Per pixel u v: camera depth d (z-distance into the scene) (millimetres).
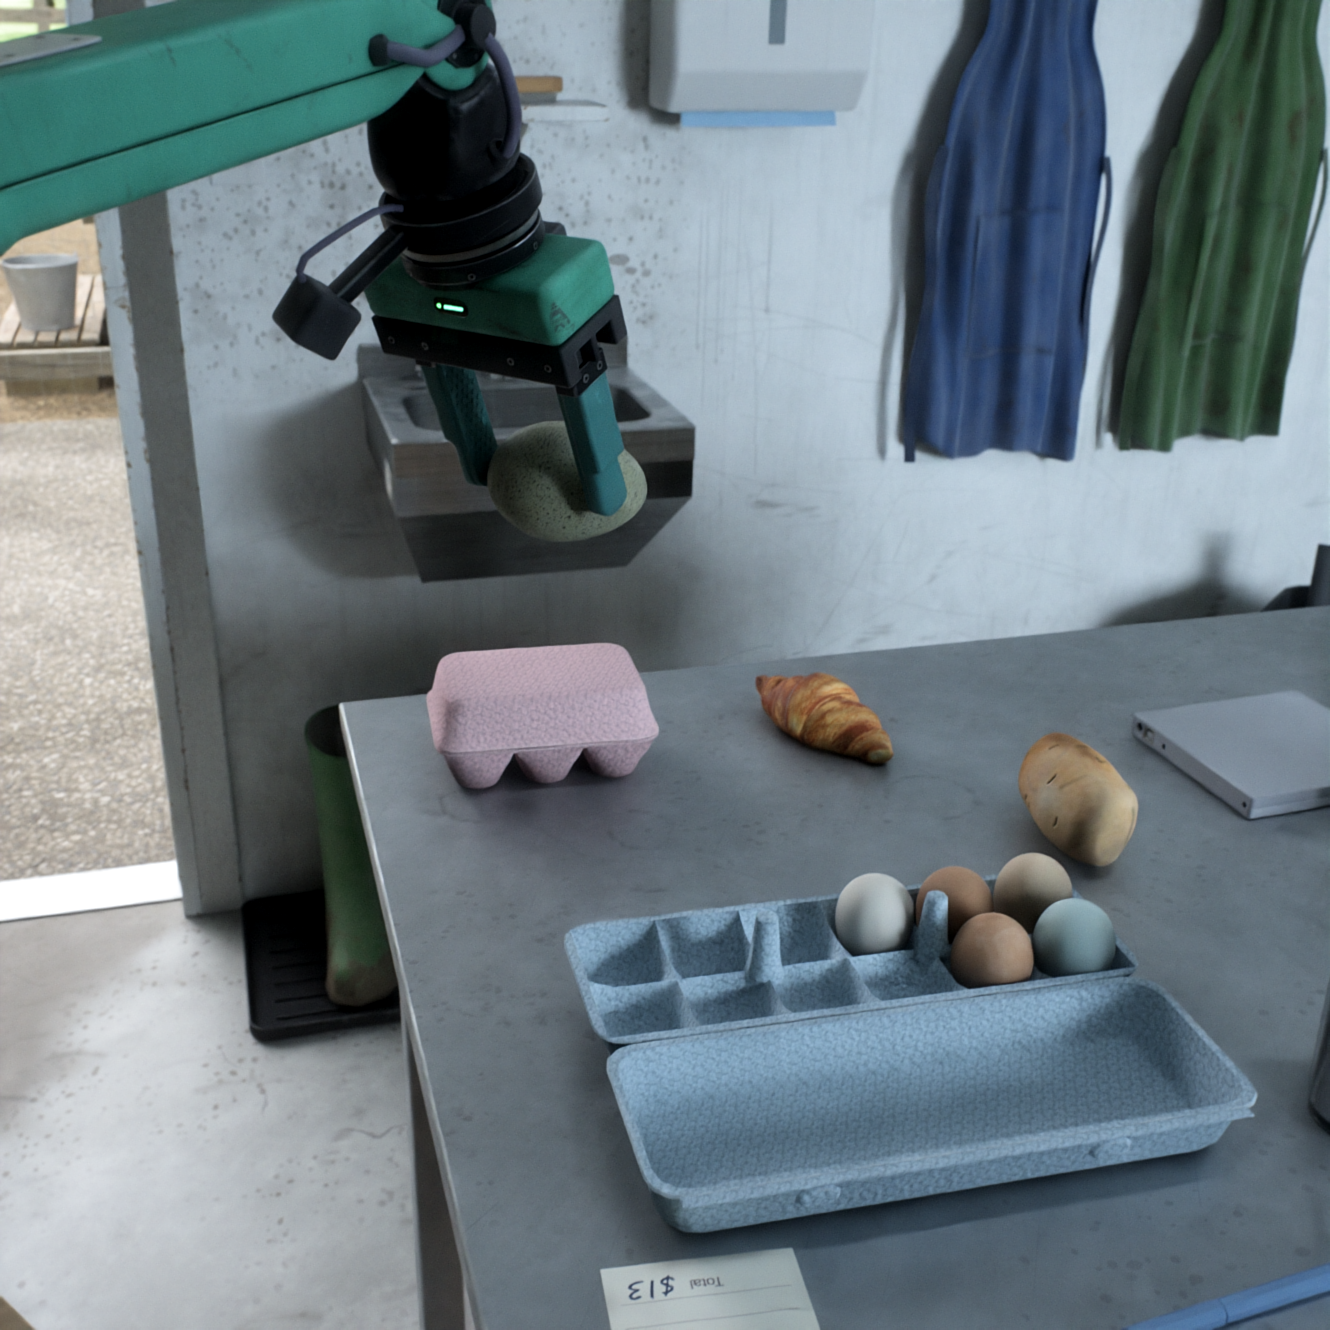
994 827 1011
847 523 2552
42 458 4850
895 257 2383
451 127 608
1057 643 1296
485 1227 680
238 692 2387
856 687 1209
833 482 2514
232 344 2171
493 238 640
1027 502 2629
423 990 838
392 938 886
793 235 2325
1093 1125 694
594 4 2115
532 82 2056
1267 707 1145
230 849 2480
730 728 1138
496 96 621
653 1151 719
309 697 2422
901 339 2442
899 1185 684
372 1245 1865
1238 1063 792
